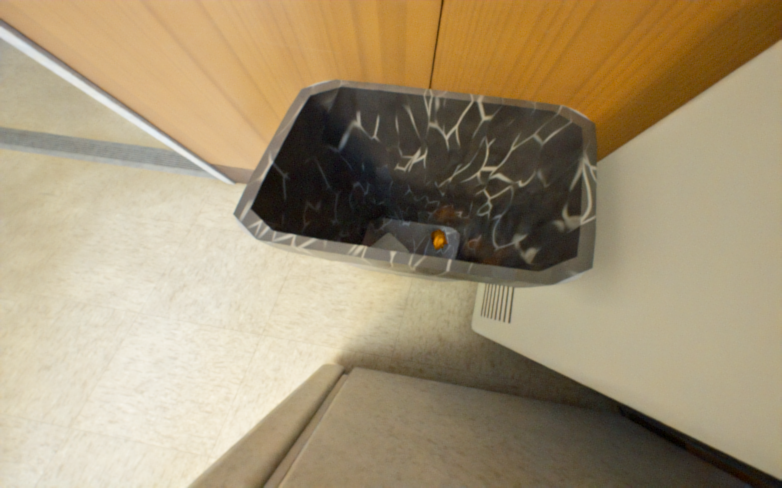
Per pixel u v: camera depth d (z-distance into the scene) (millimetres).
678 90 235
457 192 440
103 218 643
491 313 433
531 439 315
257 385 515
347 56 254
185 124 431
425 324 554
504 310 384
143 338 546
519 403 435
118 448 480
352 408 320
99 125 745
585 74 234
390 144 339
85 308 568
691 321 141
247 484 181
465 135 300
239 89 326
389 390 399
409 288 581
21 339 546
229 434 487
